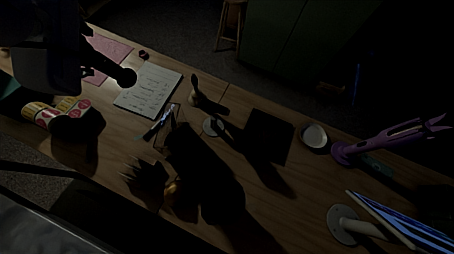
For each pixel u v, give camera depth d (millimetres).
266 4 1313
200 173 582
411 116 1913
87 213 1005
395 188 619
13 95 536
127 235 978
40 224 483
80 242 474
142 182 547
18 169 810
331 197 586
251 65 1997
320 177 612
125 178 519
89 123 612
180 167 584
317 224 547
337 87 1712
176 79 725
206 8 2394
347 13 1144
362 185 613
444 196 539
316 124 683
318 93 1881
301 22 1314
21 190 1297
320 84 1765
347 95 1959
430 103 2017
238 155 619
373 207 364
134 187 546
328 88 1752
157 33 2109
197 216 528
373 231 436
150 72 728
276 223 538
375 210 348
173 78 726
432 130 385
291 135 671
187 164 590
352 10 1119
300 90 1930
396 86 2085
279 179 596
